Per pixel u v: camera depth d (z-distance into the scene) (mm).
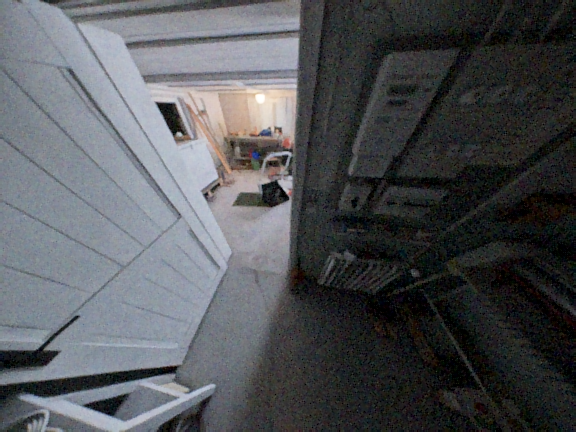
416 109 398
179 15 430
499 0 311
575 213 540
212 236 1354
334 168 639
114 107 550
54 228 444
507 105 378
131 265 654
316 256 1208
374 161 520
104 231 561
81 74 463
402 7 336
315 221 905
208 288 1319
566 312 567
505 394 870
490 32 316
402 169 537
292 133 4470
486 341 974
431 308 1235
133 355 695
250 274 1592
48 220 431
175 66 1391
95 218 533
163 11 419
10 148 366
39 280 424
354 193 632
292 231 987
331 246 1070
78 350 508
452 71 374
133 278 667
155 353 814
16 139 373
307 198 785
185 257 1001
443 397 875
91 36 507
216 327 1209
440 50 323
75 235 487
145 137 711
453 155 478
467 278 750
